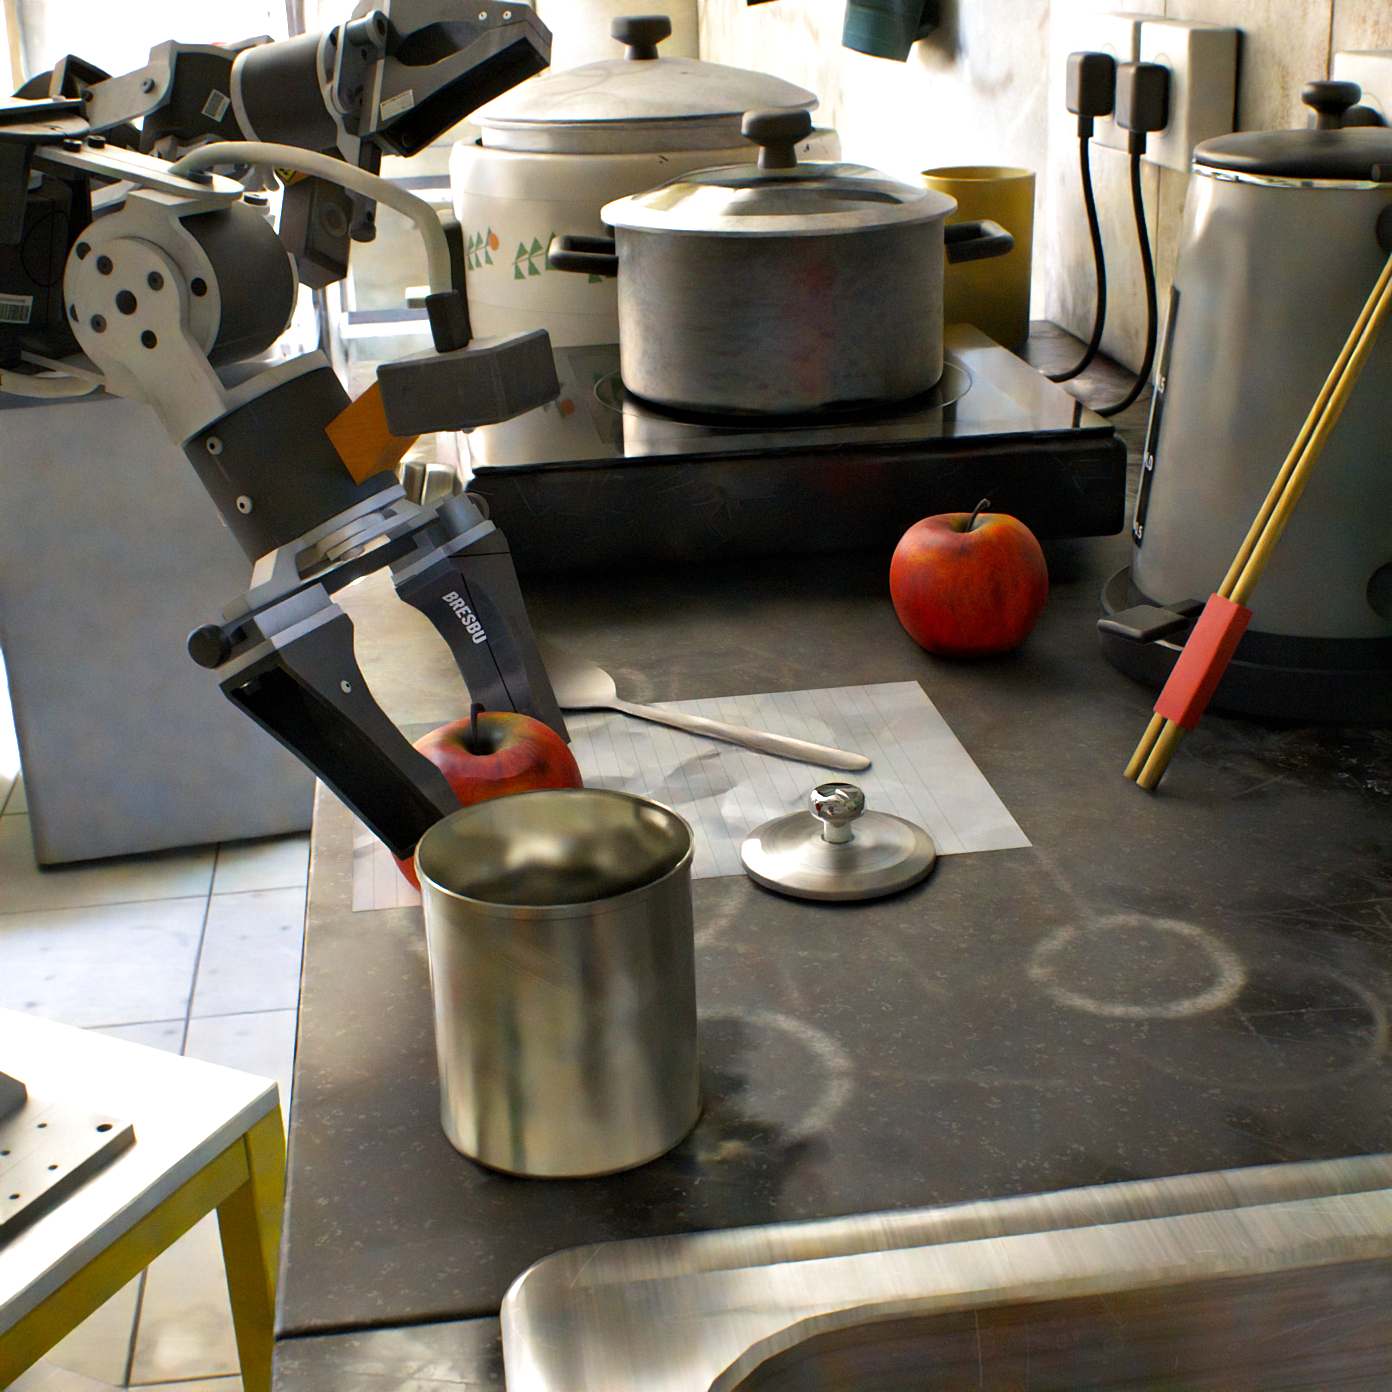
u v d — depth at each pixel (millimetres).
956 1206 523
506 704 723
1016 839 733
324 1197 543
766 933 674
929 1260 505
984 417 1047
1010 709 849
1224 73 1189
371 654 937
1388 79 942
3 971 2345
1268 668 822
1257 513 819
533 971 524
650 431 1041
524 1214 533
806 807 764
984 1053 600
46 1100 1184
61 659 2486
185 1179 1147
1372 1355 513
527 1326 484
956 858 721
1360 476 802
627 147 1274
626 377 1107
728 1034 615
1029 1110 571
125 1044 1261
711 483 997
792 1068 596
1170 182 1316
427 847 559
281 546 648
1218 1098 573
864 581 1012
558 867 591
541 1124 541
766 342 1037
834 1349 489
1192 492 839
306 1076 600
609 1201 538
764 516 1007
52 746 2521
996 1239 512
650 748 822
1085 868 710
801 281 1026
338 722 646
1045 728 829
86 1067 1237
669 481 994
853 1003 629
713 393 1055
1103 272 1350
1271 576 822
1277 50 1135
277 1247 1237
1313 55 1090
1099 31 1329
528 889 592
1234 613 752
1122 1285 497
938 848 728
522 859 588
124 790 2564
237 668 620
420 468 1036
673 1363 473
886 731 830
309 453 654
